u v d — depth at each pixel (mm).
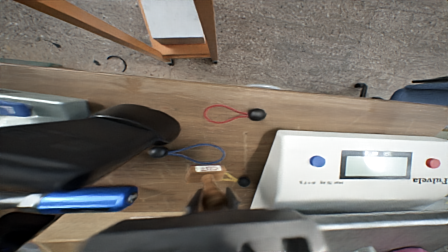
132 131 111
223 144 200
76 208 183
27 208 183
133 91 152
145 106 157
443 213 164
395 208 206
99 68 856
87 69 854
